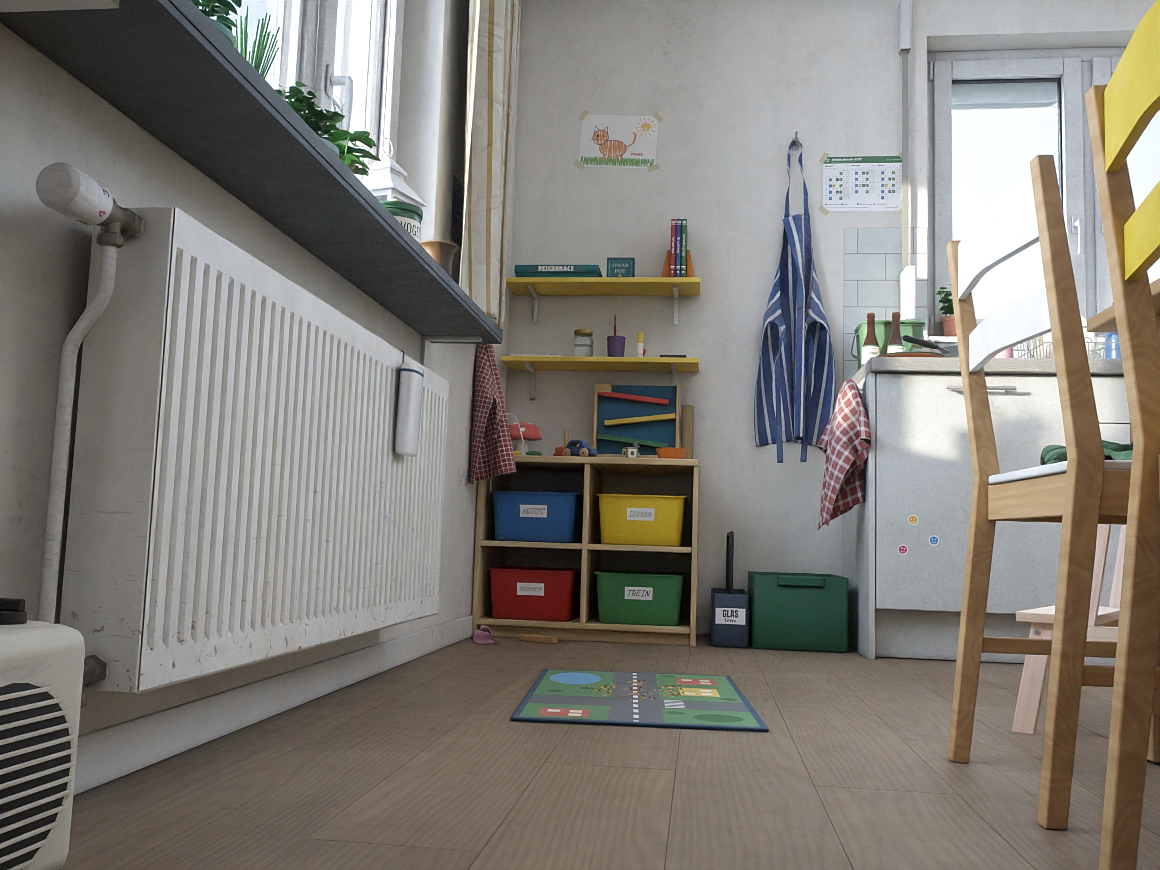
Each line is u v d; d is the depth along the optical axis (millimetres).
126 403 1151
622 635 3257
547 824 1156
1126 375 1073
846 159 3753
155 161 1368
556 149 3897
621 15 3922
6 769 821
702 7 3885
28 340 1118
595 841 1097
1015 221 1370
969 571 1600
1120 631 1047
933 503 3022
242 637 1369
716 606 3222
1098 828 1217
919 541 3016
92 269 1174
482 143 2845
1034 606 2956
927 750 1658
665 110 3860
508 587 3321
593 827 1150
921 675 2655
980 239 1480
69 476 1196
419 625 2700
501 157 2877
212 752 1470
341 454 1729
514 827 1140
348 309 2117
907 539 3021
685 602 3645
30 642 856
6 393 1085
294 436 1533
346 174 1531
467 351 3183
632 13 3918
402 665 2511
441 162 2829
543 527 3332
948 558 3000
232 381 1325
